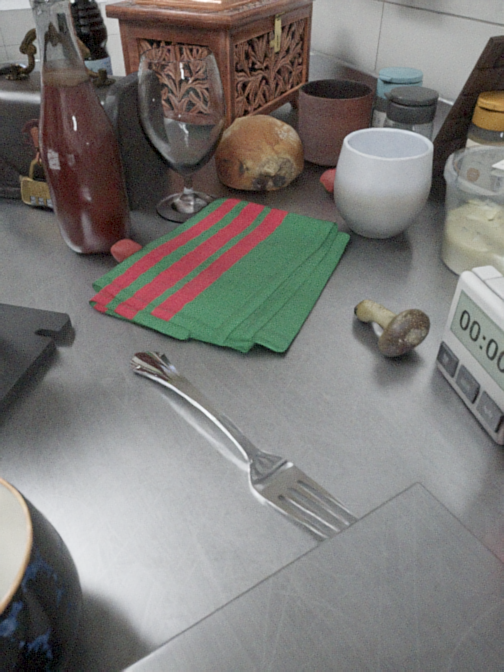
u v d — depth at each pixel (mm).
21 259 469
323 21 793
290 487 282
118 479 291
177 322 386
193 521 272
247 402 335
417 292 426
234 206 510
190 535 266
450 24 604
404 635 190
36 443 311
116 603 240
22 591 171
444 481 289
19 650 171
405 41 669
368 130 486
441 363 345
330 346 376
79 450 307
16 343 366
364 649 187
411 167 438
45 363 364
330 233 483
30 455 304
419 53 655
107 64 705
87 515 275
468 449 306
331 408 331
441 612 196
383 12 686
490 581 205
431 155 449
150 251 438
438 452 304
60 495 284
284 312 398
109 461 301
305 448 307
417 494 235
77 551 259
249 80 653
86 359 367
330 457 302
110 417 326
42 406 333
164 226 514
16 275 449
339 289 430
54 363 364
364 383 347
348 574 207
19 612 170
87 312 408
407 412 328
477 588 203
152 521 272
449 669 182
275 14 634
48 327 379
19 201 558
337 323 396
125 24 627
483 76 490
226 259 450
